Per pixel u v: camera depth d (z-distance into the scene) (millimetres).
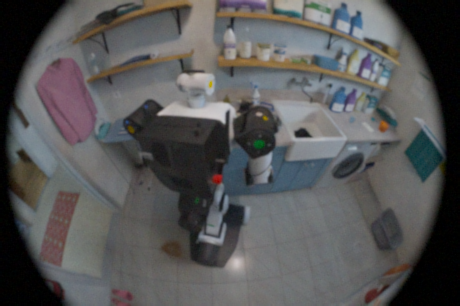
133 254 1264
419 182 827
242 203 1705
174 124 411
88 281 712
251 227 1513
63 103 722
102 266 1096
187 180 459
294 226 1484
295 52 1111
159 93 1346
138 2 696
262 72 1266
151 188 1835
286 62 1041
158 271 1178
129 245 1326
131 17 623
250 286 1102
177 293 1044
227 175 1378
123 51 979
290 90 1391
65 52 650
